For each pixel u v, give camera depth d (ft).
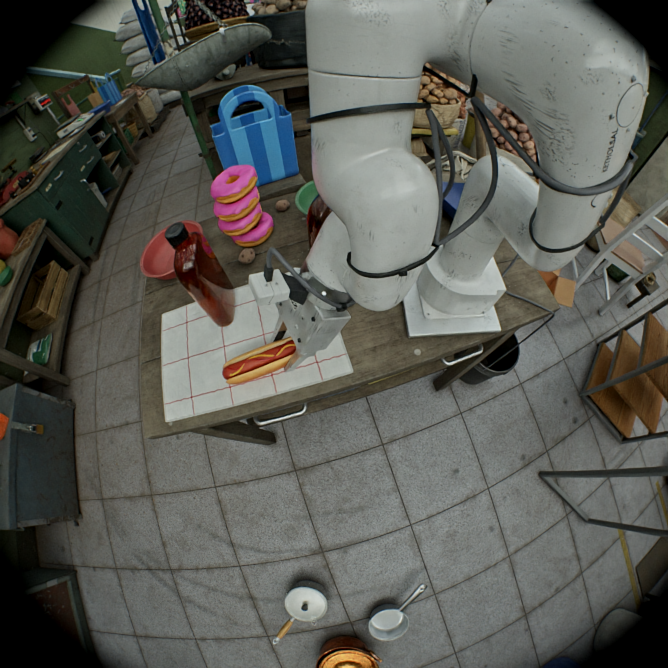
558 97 0.239
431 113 0.490
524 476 3.349
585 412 3.698
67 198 4.038
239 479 3.465
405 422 3.833
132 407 3.864
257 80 3.216
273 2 2.255
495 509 3.171
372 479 3.490
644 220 2.513
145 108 8.325
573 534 2.779
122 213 6.337
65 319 4.248
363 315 1.604
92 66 10.636
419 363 1.487
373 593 2.711
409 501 3.331
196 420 1.339
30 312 3.529
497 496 3.259
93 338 4.458
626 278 5.121
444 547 2.983
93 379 4.058
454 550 2.948
